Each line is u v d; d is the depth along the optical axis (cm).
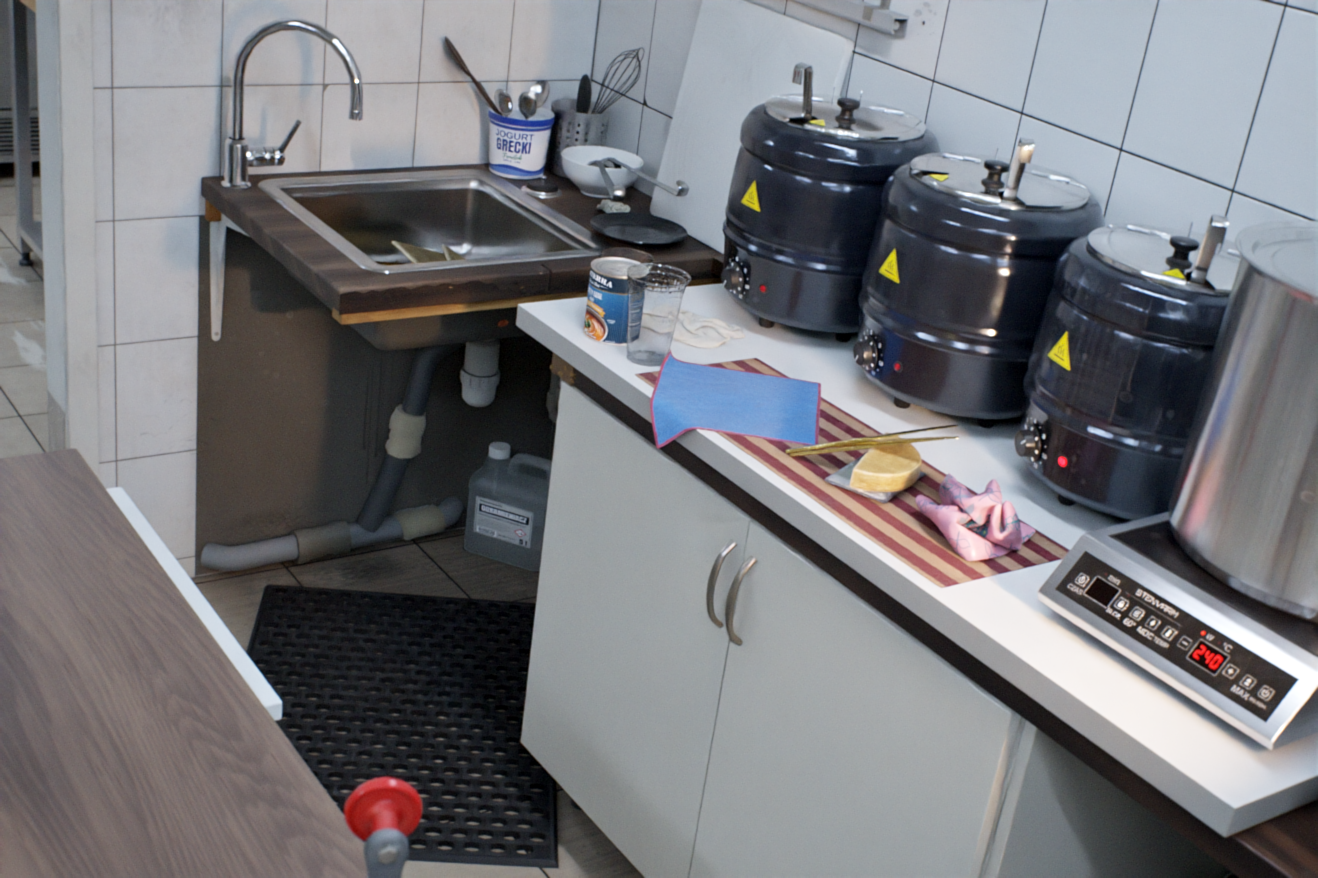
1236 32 219.3
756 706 226.9
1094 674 180.9
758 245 256.7
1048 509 218.4
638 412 239.3
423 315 276.2
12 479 185.8
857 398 245.6
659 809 252.2
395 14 319.0
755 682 226.3
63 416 316.9
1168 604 179.8
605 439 250.1
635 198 333.3
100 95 294.4
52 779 139.1
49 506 181.3
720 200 306.9
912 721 200.4
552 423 384.7
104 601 165.2
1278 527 174.2
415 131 332.1
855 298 256.7
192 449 334.5
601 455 251.7
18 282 485.5
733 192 261.4
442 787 291.4
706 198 310.2
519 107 328.2
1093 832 203.6
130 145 301.1
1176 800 166.9
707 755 239.1
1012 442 237.7
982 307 225.9
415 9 320.8
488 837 282.2
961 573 198.5
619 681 256.7
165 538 339.7
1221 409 179.6
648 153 336.0
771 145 250.9
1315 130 211.7
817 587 212.1
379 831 104.4
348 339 343.8
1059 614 192.4
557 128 337.4
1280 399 171.3
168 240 312.8
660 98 329.8
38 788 137.9
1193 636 176.4
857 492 213.7
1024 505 218.6
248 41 295.0
